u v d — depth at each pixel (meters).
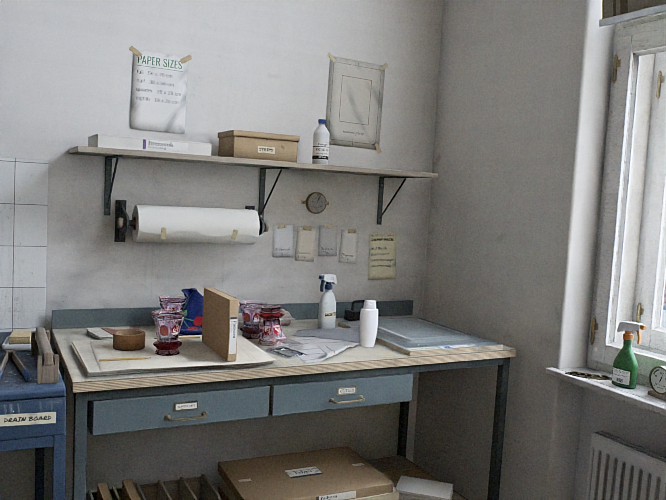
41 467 2.411
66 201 2.440
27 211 2.373
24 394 1.693
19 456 2.447
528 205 2.602
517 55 2.666
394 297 3.142
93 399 1.842
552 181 2.492
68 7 2.380
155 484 2.326
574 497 2.552
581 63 2.374
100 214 2.499
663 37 2.219
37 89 2.359
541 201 2.541
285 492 2.358
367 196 3.022
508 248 2.700
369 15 2.940
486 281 2.817
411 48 3.055
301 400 2.137
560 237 2.454
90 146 2.358
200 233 2.478
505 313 2.710
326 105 2.885
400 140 3.075
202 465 2.781
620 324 2.255
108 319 2.506
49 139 2.393
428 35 3.091
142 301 2.602
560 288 2.450
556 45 2.481
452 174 3.034
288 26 2.771
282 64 2.775
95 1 2.419
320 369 2.140
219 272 2.736
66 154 2.424
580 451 2.531
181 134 2.610
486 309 2.814
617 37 2.406
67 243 2.455
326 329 2.617
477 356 2.436
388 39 2.995
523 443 2.607
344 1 2.877
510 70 2.701
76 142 2.436
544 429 2.510
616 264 2.403
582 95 2.378
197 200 2.665
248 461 2.611
